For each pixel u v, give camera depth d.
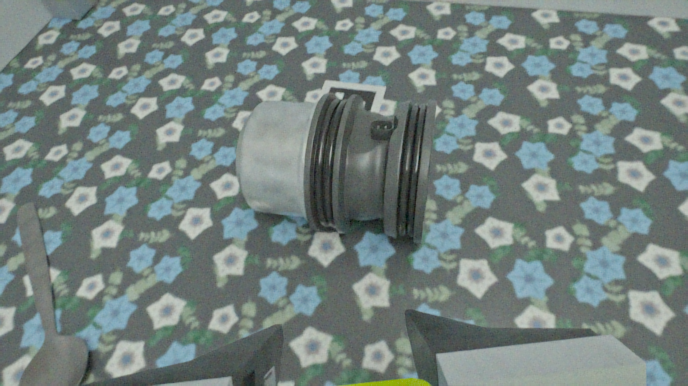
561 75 0.385
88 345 0.288
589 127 0.351
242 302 0.295
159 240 0.328
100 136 0.394
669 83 0.369
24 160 0.385
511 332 0.107
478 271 0.292
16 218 0.351
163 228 0.333
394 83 0.398
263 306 0.292
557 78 0.383
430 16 0.447
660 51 0.390
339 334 0.277
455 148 0.351
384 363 0.265
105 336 0.290
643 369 0.084
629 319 0.267
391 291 0.290
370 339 0.274
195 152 0.373
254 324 0.286
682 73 0.374
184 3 0.499
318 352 0.272
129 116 0.405
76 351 0.283
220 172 0.358
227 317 0.290
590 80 0.378
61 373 0.278
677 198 0.309
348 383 0.261
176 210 0.341
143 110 0.407
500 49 0.410
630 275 0.282
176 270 0.313
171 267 0.314
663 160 0.327
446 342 0.104
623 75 0.378
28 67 0.459
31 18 0.482
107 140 0.390
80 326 0.296
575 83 0.378
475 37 0.423
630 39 0.402
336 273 0.301
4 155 0.391
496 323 0.273
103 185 0.362
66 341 0.288
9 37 0.462
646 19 0.415
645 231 0.298
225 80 0.420
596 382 0.084
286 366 0.270
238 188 0.348
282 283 0.300
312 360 0.270
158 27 0.478
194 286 0.305
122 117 0.405
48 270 0.319
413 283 0.292
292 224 0.325
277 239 0.319
